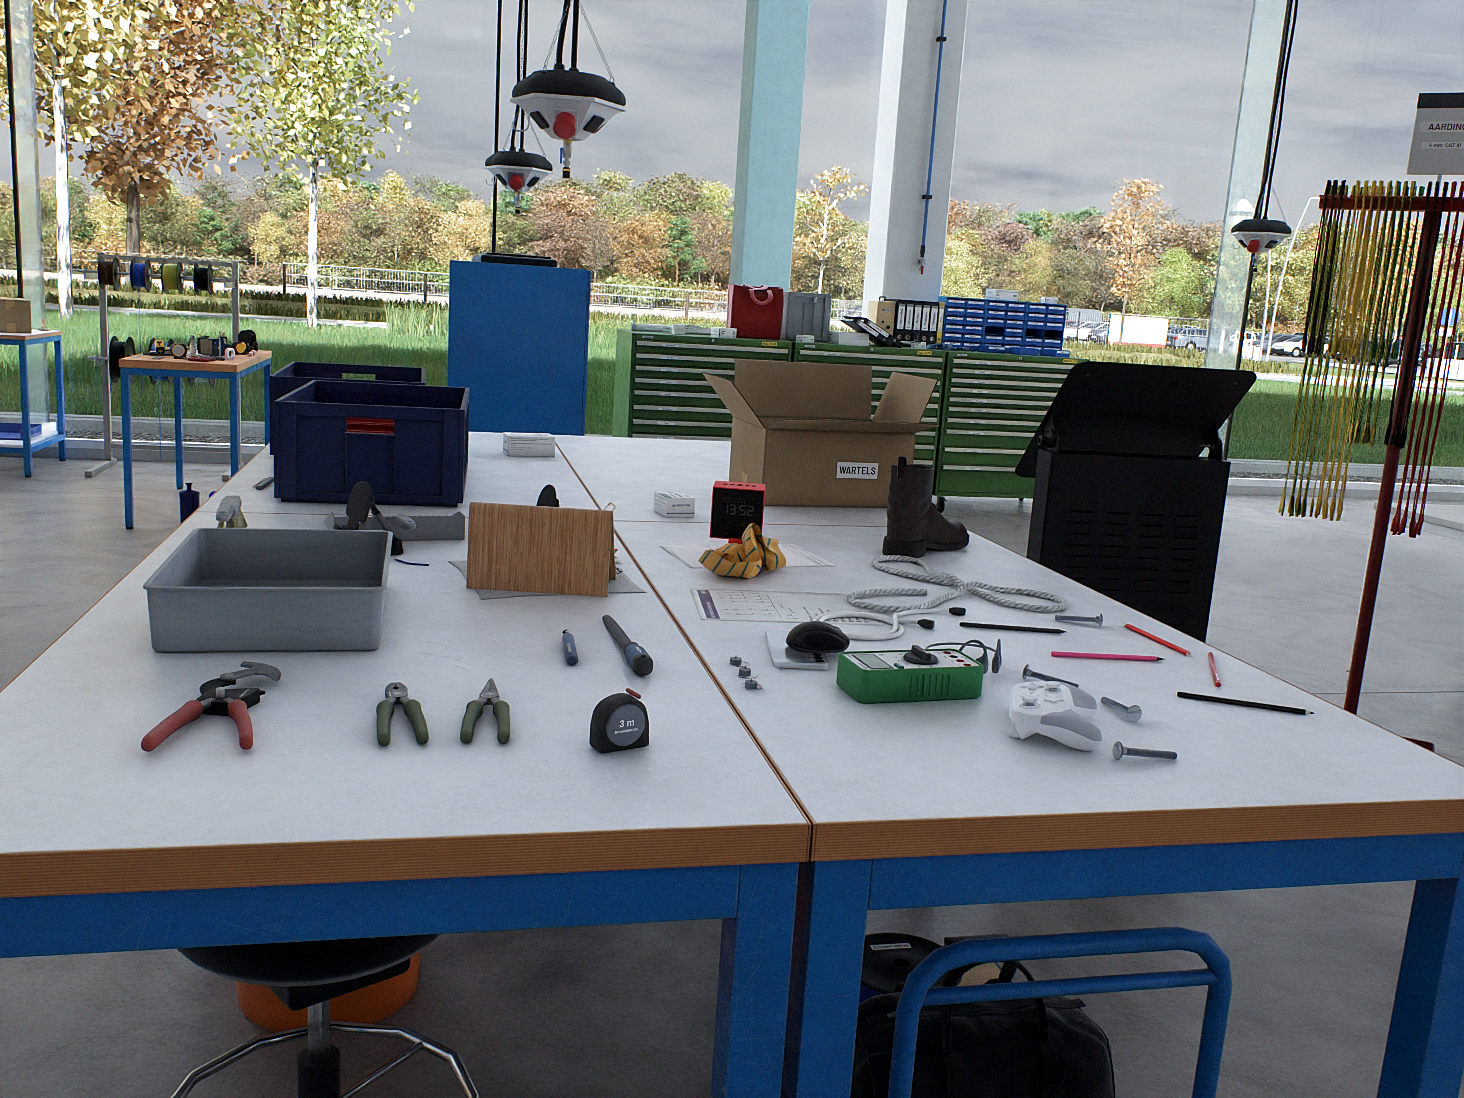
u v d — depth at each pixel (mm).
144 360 6161
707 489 3263
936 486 8397
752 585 2197
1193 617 3357
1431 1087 1471
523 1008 2351
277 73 30036
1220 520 3310
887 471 3129
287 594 1617
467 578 2036
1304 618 6033
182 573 1801
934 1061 1681
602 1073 2172
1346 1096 2246
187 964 2425
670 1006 2390
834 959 1250
